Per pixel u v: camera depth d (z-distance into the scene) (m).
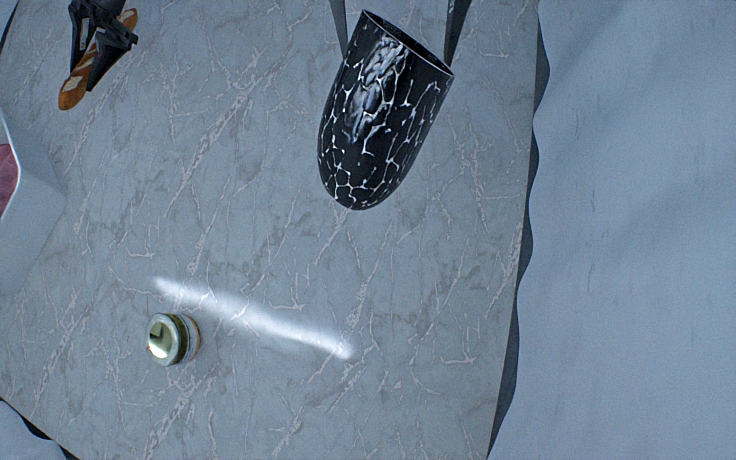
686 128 0.280
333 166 0.291
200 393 0.629
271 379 0.633
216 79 0.700
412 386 0.632
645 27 0.354
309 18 0.714
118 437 0.615
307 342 0.641
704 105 0.253
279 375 0.634
